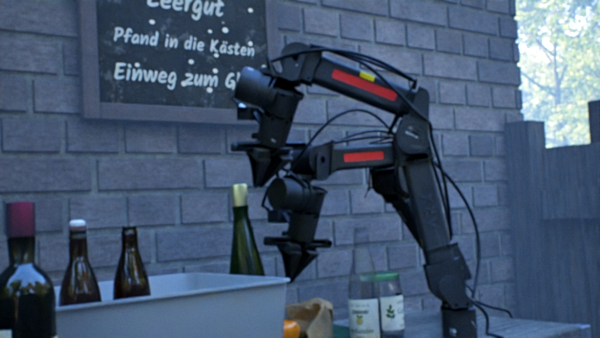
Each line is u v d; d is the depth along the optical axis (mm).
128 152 1570
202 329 1138
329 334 1567
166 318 1099
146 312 1079
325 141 1907
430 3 2200
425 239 1310
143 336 1076
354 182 1959
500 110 2384
